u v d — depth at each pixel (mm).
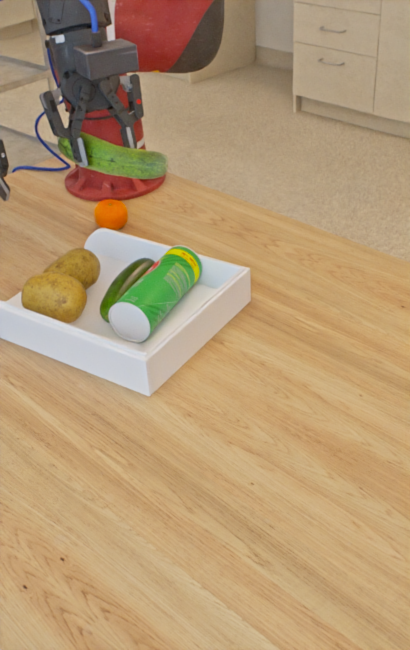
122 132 1067
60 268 1186
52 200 1550
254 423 974
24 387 1057
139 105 1057
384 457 914
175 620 747
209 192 1546
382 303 1185
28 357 1113
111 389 1044
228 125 3987
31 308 1141
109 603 766
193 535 831
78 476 912
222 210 1476
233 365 1075
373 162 3507
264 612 749
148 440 958
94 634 738
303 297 1210
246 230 1404
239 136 3852
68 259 1196
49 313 1129
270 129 3911
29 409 1018
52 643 732
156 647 724
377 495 866
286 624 737
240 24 4693
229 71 4760
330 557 799
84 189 1561
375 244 2881
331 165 3502
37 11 3011
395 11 3418
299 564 794
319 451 927
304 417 979
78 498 883
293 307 1188
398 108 3620
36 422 995
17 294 1235
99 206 1411
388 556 796
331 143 3719
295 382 1037
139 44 1311
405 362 1062
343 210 3124
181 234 1403
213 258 1205
